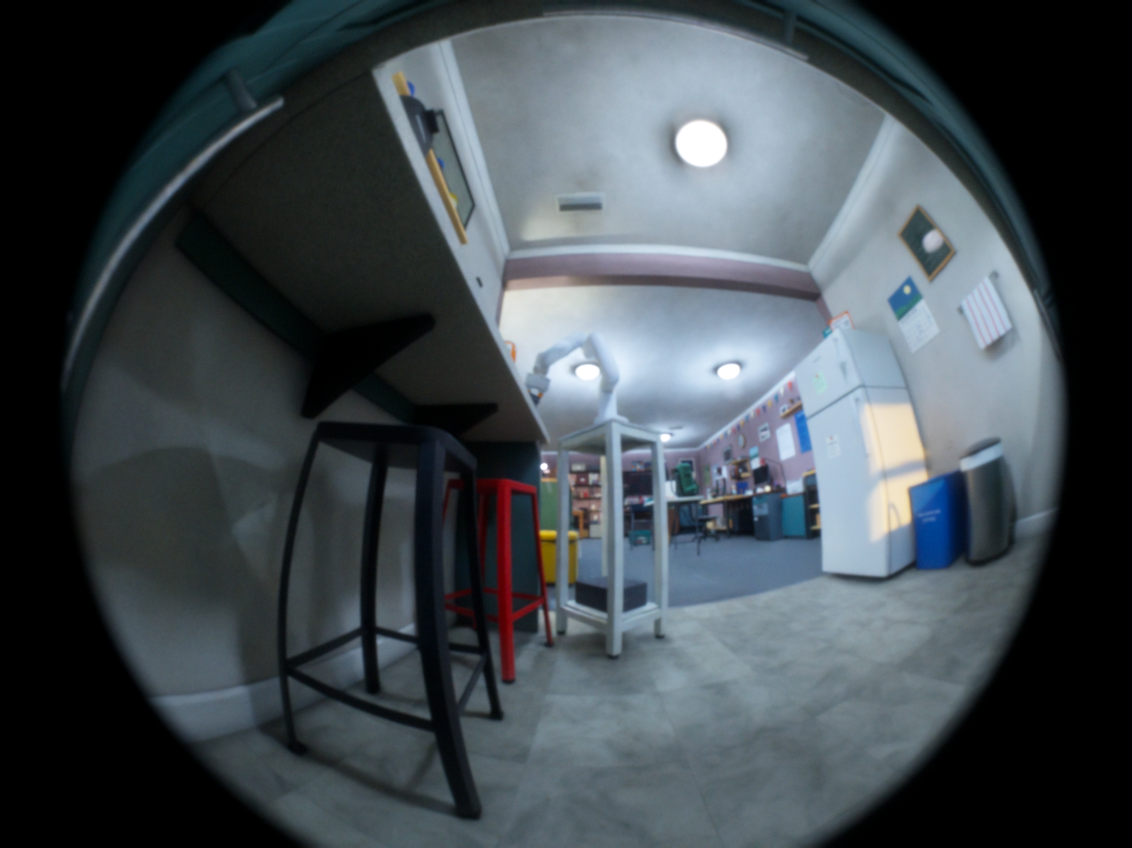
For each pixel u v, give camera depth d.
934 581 0.422
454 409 0.937
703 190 1.488
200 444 0.237
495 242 1.858
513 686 0.610
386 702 0.407
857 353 1.123
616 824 0.131
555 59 0.771
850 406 1.139
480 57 0.723
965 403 0.552
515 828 0.123
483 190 1.531
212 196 0.143
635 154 1.321
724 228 1.751
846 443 1.169
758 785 0.134
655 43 0.626
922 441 0.897
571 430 6.557
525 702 0.530
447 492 0.958
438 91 0.757
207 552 0.211
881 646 0.332
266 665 0.234
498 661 0.764
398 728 0.326
